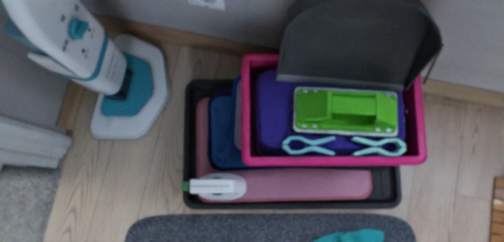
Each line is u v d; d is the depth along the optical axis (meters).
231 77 1.045
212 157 0.911
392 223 0.968
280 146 0.752
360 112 0.689
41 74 0.858
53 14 0.573
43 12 0.548
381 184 0.933
